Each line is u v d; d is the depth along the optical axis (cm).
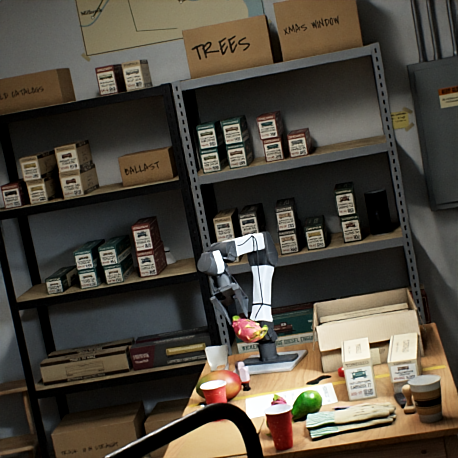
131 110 584.3
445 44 566.0
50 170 567.5
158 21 576.4
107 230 594.7
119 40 579.5
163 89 535.4
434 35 561.8
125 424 566.1
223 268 393.1
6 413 614.2
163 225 591.7
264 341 415.5
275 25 571.8
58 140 589.9
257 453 216.6
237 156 542.6
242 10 572.0
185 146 538.4
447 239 580.0
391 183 578.3
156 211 590.9
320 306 428.2
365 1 566.3
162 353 561.0
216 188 586.4
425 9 564.4
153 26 577.0
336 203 543.9
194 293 595.6
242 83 577.4
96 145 588.6
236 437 342.0
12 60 585.9
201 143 542.6
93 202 546.5
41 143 591.0
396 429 324.4
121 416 576.7
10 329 607.2
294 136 538.9
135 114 584.5
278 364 411.8
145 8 576.0
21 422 614.2
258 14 571.6
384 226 549.4
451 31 561.1
